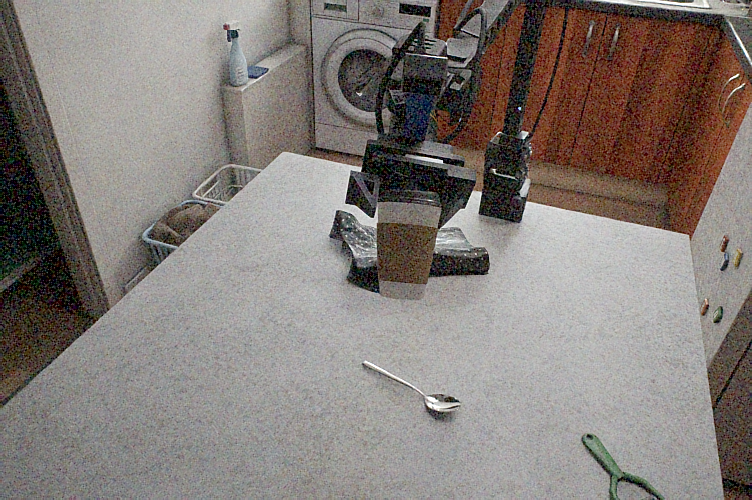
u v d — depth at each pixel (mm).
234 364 941
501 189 1282
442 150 624
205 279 1109
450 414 877
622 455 831
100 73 1757
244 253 1179
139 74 1919
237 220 1274
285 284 1106
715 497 783
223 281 1106
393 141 620
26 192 2292
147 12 1891
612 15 2379
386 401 892
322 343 986
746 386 1410
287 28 2827
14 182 2607
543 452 830
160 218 2114
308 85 2973
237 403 879
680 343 1018
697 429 872
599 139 2678
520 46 1108
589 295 1113
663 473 810
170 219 2139
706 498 782
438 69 553
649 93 2499
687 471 814
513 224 1302
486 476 796
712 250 1589
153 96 2008
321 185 1408
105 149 1847
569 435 855
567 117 2669
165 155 2143
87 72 1709
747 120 1548
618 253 1227
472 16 735
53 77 1582
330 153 3150
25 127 1643
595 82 2545
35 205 2220
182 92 2156
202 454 807
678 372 963
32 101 1577
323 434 840
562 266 1184
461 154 3012
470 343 999
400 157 601
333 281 1118
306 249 1198
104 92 1790
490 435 850
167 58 2034
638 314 1075
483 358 972
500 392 915
